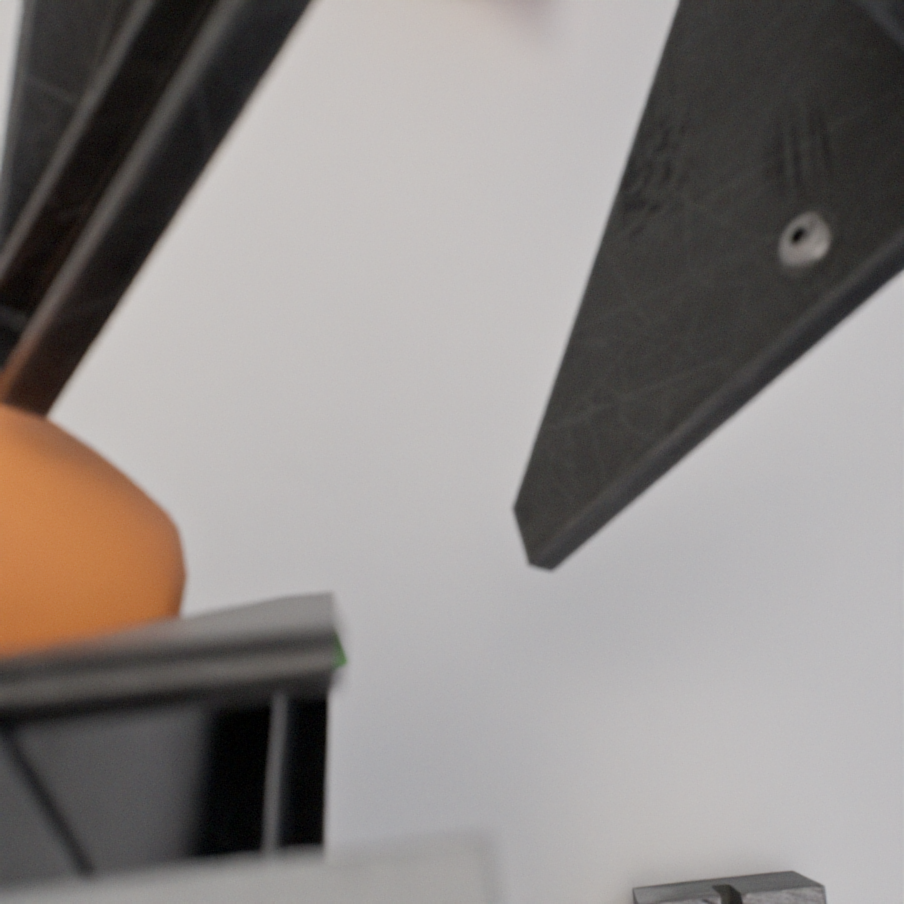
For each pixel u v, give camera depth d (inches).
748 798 13.42
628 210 5.97
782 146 5.26
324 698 5.30
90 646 2.35
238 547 13.93
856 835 13.35
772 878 12.56
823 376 14.14
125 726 2.83
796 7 5.38
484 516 13.94
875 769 13.45
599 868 13.33
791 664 13.64
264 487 14.03
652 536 13.88
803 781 13.44
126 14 4.25
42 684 2.12
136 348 14.30
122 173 3.92
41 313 4.04
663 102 5.94
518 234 14.46
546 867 13.34
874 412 14.07
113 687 2.13
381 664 13.70
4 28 14.93
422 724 13.59
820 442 14.02
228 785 3.70
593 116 14.67
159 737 3.09
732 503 13.93
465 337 14.27
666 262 5.68
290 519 13.97
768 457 14.00
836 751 13.49
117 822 2.70
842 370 14.15
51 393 4.27
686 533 13.88
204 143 3.59
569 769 13.49
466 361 14.23
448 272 14.40
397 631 13.76
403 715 13.61
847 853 13.32
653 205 5.84
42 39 4.25
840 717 13.54
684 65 5.88
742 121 5.49
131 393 14.22
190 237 14.50
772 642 13.68
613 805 13.43
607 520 5.82
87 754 2.55
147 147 3.58
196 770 3.43
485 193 14.54
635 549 13.86
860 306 4.95
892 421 14.05
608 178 14.55
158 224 3.79
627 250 5.91
